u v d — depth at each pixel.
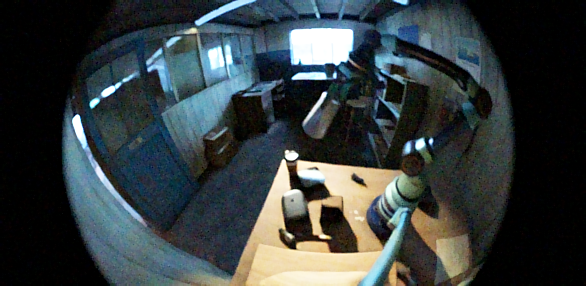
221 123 2.297
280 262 0.352
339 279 0.254
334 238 0.415
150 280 0.080
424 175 0.267
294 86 3.325
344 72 0.296
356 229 0.426
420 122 1.054
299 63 2.775
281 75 3.105
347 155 2.020
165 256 0.288
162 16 0.576
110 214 0.129
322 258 0.351
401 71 1.269
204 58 1.717
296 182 0.646
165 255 0.298
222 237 1.156
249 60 3.157
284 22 2.404
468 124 0.116
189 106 1.581
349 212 0.490
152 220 0.953
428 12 0.382
